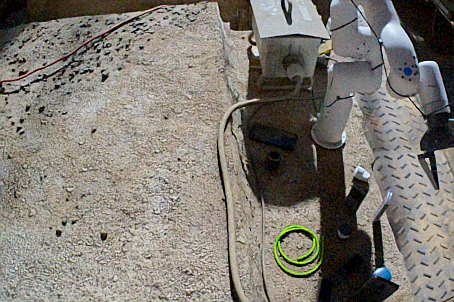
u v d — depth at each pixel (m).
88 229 0.906
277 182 1.180
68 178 0.986
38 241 0.862
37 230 0.886
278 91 1.442
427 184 2.203
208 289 0.825
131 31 1.417
